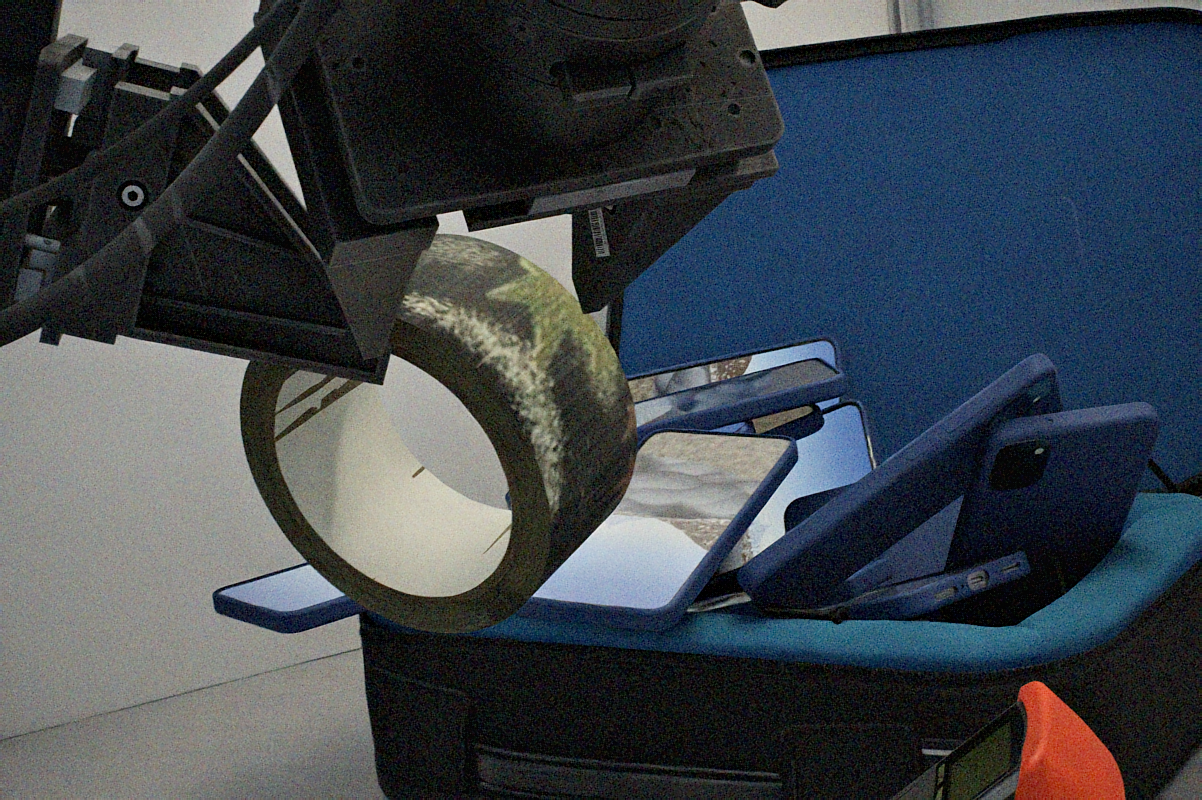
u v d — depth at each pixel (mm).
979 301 1005
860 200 1052
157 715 1079
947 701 737
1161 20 974
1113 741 751
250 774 969
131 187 526
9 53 570
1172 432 939
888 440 1019
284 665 1135
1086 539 843
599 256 540
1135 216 967
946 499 833
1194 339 941
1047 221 992
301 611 861
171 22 1070
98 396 1073
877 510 793
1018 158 1007
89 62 589
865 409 982
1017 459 791
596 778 817
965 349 1004
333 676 1108
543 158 452
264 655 1129
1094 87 991
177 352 1090
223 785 959
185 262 555
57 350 1061
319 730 1021
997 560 797
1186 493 928
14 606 1065
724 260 1092
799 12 1240
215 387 1101
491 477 1180
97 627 1086
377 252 468
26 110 560
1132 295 962
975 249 1011
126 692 1097
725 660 785
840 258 1053
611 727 823
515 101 431
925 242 1027
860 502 780
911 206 1035
